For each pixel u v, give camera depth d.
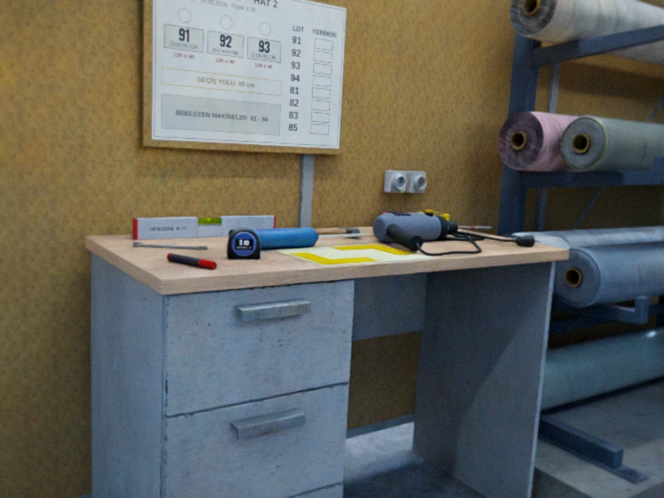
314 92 1.959
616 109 2.866
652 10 2.338
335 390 1.479
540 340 1.924
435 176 2.326
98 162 1.666
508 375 2.031
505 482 2.060
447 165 2.350
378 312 2.215
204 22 1.736
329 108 1.998
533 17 2.106
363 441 2.490
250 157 1.905
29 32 1.532
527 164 2.149
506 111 2.478
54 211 1.625
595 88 2.760
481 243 1.892
